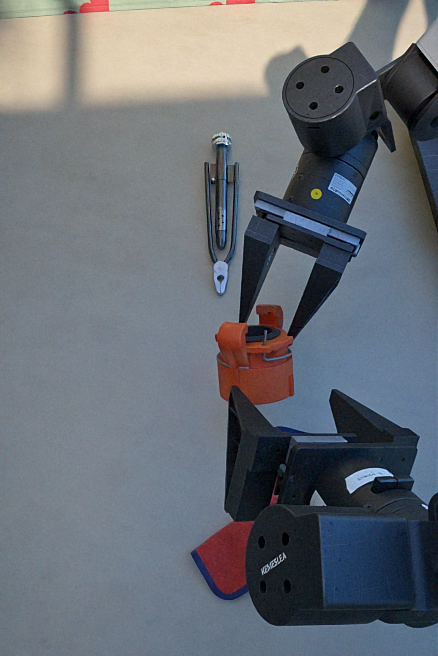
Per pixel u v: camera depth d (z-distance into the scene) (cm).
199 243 74.5
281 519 31.9
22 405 66.1
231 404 49.1
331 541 29.0
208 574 59.0
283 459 41.7
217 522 61.7
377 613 31.5
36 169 78.5
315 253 57.8
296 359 68.8
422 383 67.9
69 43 87.6
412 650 57.2
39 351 68.6
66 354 68.6
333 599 28.0
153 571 59.7
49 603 58.3
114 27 89.0
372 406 66.8
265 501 43.0
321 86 47.6
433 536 32.0
